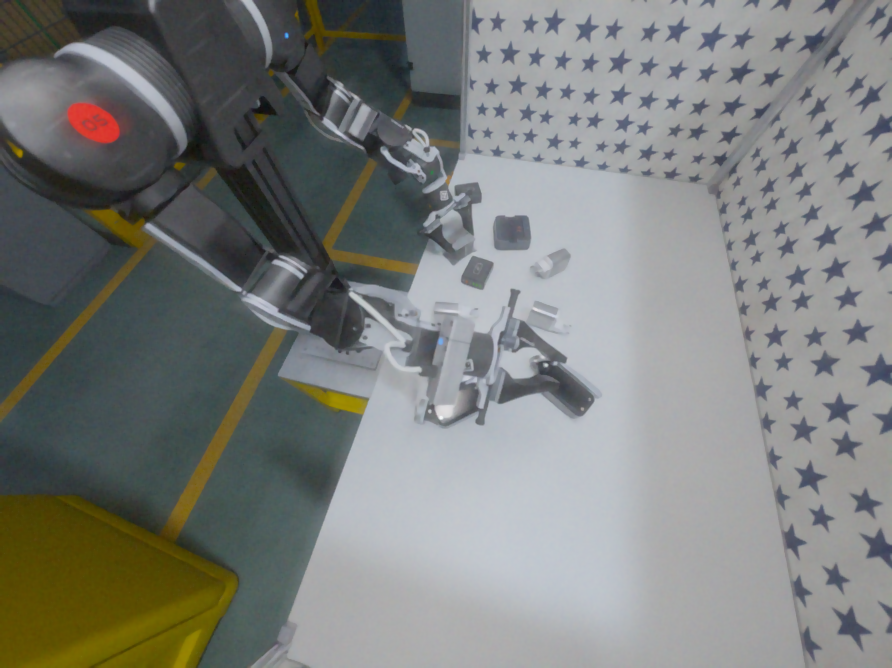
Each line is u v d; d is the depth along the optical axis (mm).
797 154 629
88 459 1278
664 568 490
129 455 1279
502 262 787
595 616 467
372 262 1706
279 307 413
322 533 531
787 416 538
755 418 590
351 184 2016
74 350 1521
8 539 818
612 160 902
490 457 577
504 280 761
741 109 725
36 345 1543
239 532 1138
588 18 662
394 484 562
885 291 436
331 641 465
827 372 490
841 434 453
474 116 896
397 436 600
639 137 833
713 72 683
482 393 397
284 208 522
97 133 264
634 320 697
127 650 704
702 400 610
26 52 1832
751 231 710
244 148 432
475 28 725
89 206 310
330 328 365
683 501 532
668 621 461
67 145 249
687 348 661
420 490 556
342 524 536
